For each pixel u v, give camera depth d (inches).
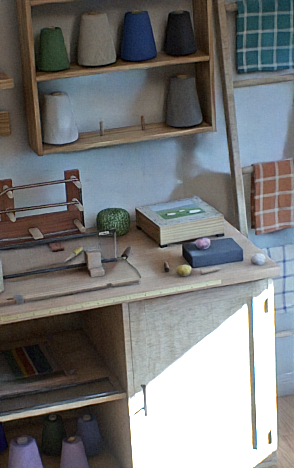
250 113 181.77
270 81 177.07
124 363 162.15
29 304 154.42
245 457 170.75
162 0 172.94
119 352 163.84
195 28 174.63
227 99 175.25
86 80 173.14
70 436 170.51
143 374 162.40
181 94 172.70
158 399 164.41
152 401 164.23
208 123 175.43
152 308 159.98
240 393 167.79
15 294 157.63
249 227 187.17
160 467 167.56
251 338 165.79
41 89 171.66
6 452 178.24
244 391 167.88
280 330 193.98
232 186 178.45
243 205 177.76
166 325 161.54
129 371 161.67
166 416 165.51
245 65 176.83
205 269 160.29
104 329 170.00
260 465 171.84
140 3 172.15
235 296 162.97
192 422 166.95
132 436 164.63
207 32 170.24
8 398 163.46
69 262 162.46
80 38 167.70
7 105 170.93
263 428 170.21
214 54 177.48
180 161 180.79
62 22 169.77
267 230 181.02
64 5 169.16
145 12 169.20
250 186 185.22
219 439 168.96
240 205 177.64
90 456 175.92
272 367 167.77
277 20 176.47
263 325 165.46
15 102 171.13
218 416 167.85
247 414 169.09
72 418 186.50
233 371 166.47
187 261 164.38
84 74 166.62
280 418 190.28
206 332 163.55
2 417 159.39
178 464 168.24
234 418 168.67
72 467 169.63
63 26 169.97
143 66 168.68
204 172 182.40
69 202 171.61
